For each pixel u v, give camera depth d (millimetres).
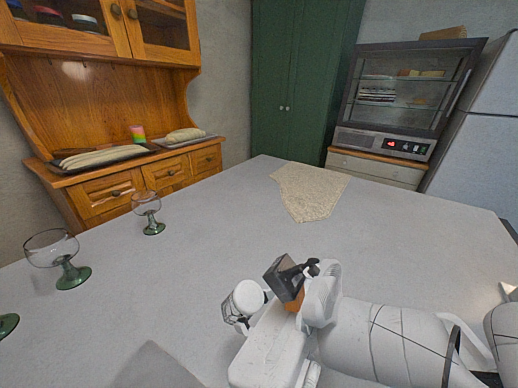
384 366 172
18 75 774
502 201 1109
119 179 868
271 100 1823
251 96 2050
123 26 779
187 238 668
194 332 419
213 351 391
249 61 1866
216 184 1025
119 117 1101
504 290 524
